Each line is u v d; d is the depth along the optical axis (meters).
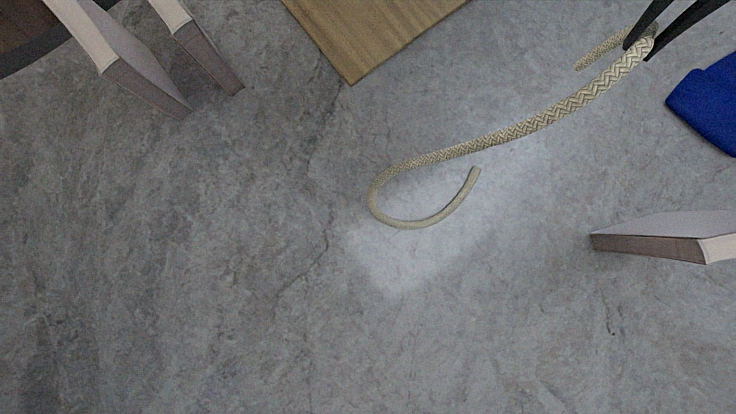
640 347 0.524
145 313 0.521
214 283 0.523
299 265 0.525
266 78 0.534
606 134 0.534
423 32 0.530
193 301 0.522
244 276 0.524
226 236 0.526
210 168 0.529
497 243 0.528
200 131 0.531
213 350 0.520
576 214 0.530
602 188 0.532
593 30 0.540
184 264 0.524
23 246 0.523
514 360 0.522
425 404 0.519
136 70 0.377
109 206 0.526
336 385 0.520
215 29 0.536
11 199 0.526
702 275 0.528
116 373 0.518
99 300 0.521
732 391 0.523
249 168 0.529
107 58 0.344
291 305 0.523
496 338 0.523
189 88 0.533
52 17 1.367
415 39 0.534
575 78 0.537
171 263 0.524
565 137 0.534
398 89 0.535
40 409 0.515
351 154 0.531
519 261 0.527
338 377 0.520
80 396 0.516
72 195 0.526
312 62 0.535
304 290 0.524
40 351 0.518
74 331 0.519
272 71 0.534
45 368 0.517
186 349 0.520
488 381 0.521
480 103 0.535
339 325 0.523
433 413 0.519
